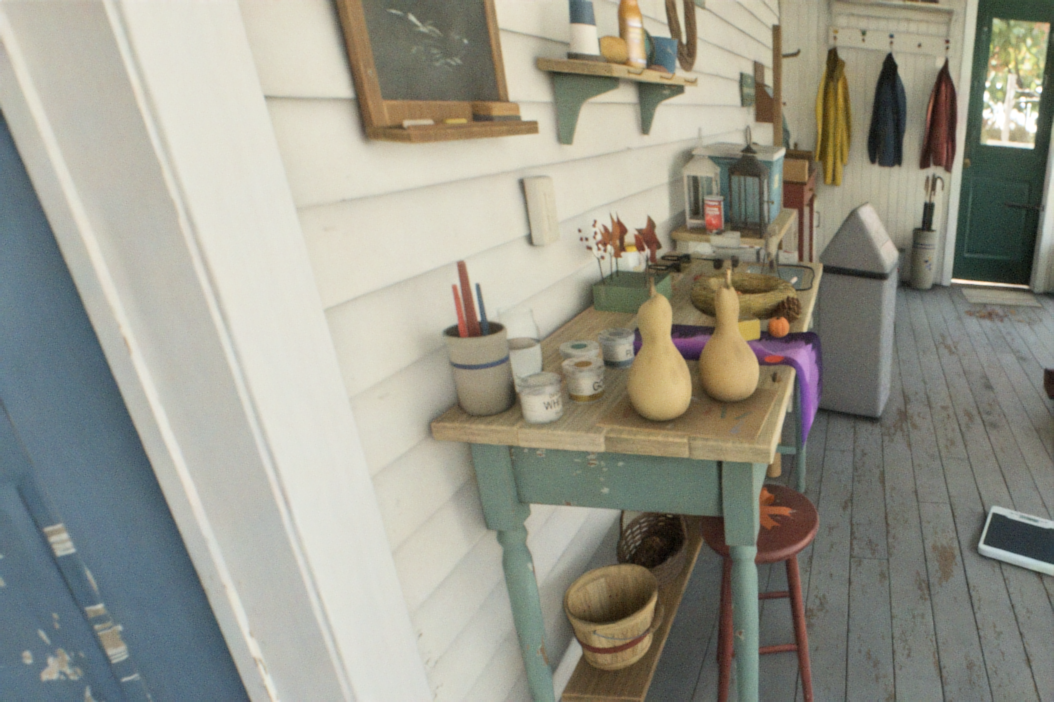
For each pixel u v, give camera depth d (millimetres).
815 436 3153
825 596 2135
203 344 752
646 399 1103
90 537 741
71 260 704
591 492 1217
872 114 5489
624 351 1347
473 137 1103
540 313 1525
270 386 803
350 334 955
